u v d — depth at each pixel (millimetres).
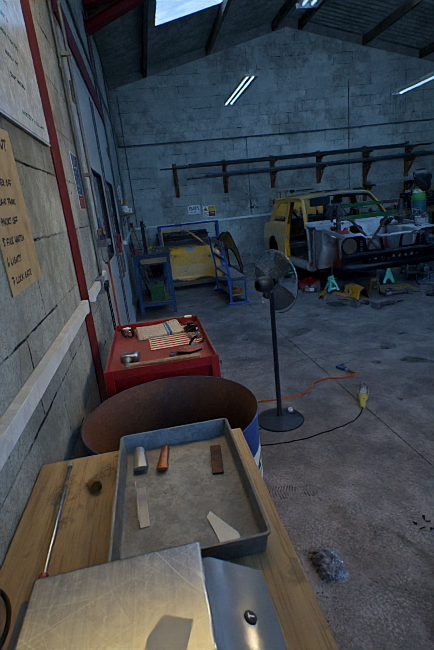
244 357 4273
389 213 6322
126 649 485
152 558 602
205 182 9955
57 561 754
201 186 9963
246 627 534
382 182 10193
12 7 1444
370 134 10361
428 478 2276
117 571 588
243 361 4169
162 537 775
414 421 2823
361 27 9467
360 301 5781
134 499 883
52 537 795
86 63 4356
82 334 1845
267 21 9259
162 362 1735
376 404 3088
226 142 9818
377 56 9940
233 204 10198
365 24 9324
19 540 814
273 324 2794
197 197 10009
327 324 5057
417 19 8812
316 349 4287
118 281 4126
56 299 1464
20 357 1019
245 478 868
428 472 2322
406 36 9564
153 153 9602
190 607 525
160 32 7649
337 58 9795
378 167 10601
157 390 1663
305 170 10299
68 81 2670
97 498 906
